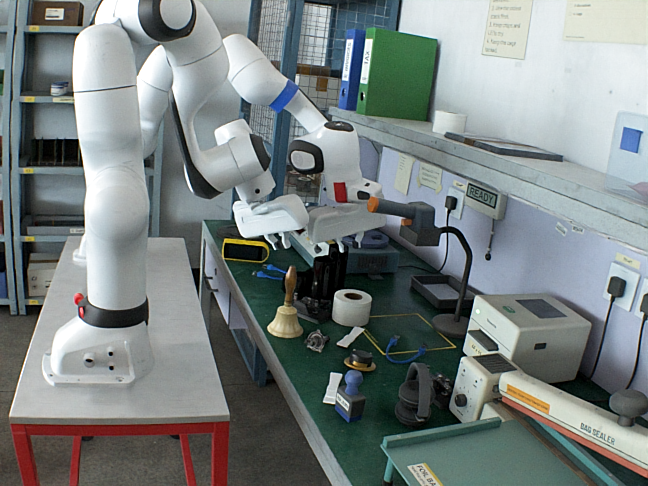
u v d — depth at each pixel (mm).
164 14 833
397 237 2112
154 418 899
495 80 1633
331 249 1493
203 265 2118
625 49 1156
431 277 1703
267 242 1925
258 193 1259
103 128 857
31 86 2785
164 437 2036
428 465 762
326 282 1461
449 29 1856
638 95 1132
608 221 906
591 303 1217
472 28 1730
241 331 2735
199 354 1125
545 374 1137
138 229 873
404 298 1580
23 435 834
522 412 922
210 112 3220
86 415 866
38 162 2603
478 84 1715
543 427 872
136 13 838
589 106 1281
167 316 1270
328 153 1291
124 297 958
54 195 3040
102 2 900
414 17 2077
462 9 1776
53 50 2787
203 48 981
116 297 951
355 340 1297
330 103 2294
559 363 1140
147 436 2024
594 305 1208
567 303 1292
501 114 1613
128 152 942
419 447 802
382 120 1747
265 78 1326
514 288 1484
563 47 1351
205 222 2067
